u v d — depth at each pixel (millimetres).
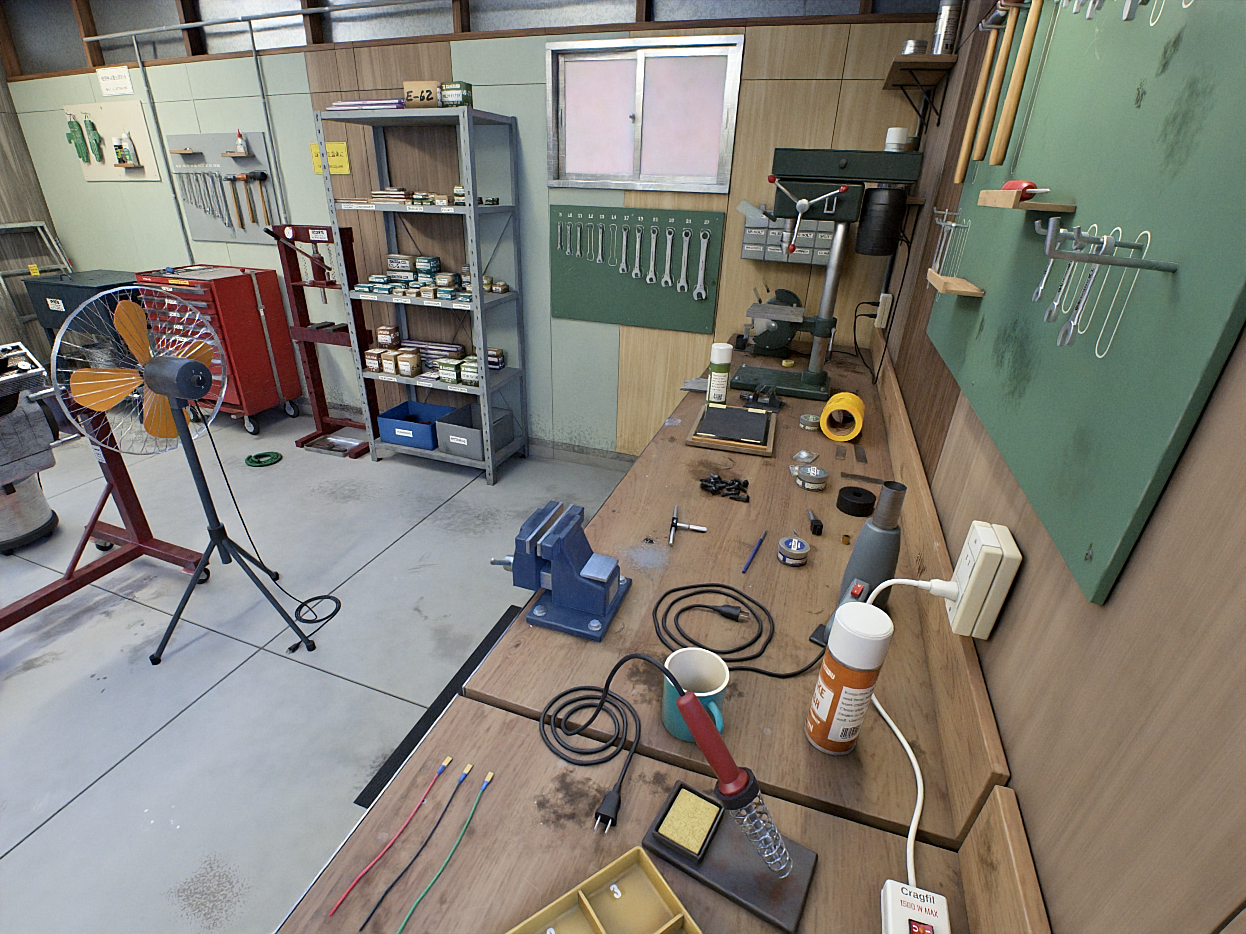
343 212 3273
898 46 2153
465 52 2685
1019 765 560
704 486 1348
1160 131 475
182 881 1336
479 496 3076
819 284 2610
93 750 1635
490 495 3089
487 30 2688
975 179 1142
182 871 1357
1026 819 524
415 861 592
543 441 3482
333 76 2947
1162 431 411
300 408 4060
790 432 1687
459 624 2188
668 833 608
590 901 560
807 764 710
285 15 2866
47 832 1415
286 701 1833
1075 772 463
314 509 2902
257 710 1796
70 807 1479
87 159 3709
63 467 3221
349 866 584
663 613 958
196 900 1302
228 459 3377
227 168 3394
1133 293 482
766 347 2323
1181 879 328
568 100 2685
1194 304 397
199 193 3543
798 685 825
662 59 2462
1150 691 393
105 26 3366
